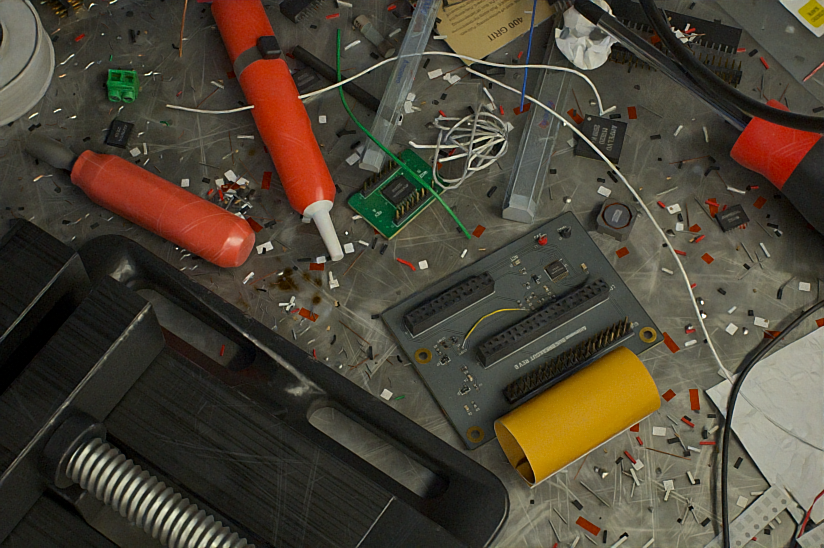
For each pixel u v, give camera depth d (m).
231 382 0.559
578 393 0.541
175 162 0.613
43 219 0.603
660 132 0.616
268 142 0.602
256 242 0.598
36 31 0.619
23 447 0.499
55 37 0.638
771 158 0.577
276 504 0.525
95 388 0.517
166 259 0.595
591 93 0.624
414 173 0.590
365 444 0.562
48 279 0.524
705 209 0.601
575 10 0.613
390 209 0.600
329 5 0.644
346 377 0.574
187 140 0.617
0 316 0.519
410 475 0.557
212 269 0.593
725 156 0.611
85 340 0.515
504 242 0.596
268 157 0.613
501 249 0.592
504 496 0.540
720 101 0.590
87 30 0.640
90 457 0.508
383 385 0.572
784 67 0.629
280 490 0.527
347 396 0.556
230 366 0.576
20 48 0.616
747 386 0.567
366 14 0.642
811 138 0.575
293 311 0.584
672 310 0.584
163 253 0.596
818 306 0.571
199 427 0.537
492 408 0.565
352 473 0.529
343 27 0.639
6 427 0.502
